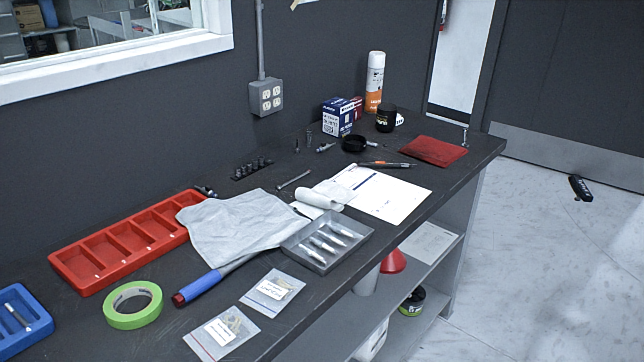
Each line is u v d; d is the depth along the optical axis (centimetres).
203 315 94.2
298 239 114.2
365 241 115.4
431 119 183.8
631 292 231.0
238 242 114.1
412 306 189.8
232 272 105.2
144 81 118.7
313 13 159.2
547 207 294.4
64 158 109.7
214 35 131.8
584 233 271.8
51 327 88.7
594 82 297.5
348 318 145.7
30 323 90.7
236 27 135.5
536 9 299.1
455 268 196.5
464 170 148.8
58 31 443.3
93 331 90.1
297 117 172.4
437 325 209.2
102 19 332.1
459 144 165.1
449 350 197.7
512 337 204.6
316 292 100.5
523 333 206.8
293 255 108.2
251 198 131.0
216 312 94.9
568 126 317.1
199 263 107.5
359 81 196.6
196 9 134.2
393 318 192.7
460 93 397.1
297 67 162.6
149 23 363.0
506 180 322.2
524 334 206.3
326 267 103.0
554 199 302.7
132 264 103.4
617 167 310.3
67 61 106.9
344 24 174.8
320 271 103.8
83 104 108.7
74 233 116.0
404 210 128.3
